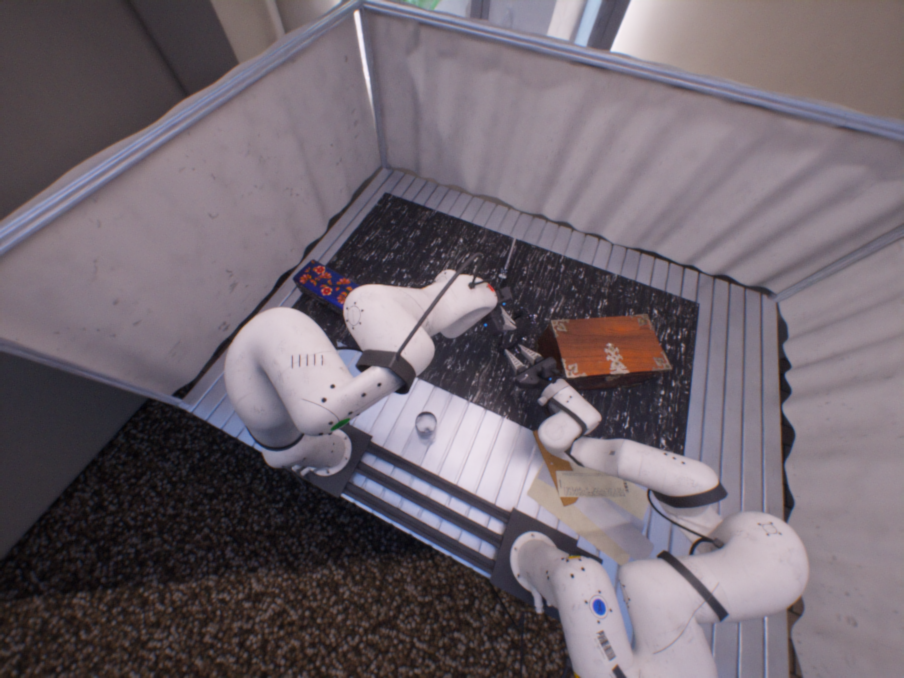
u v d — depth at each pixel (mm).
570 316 1097
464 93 1059
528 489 846
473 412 936
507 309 1102
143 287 731
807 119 774
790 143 822
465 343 1038
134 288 713
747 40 769
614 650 439
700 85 776
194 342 913
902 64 705
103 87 1136
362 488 846
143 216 684
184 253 794
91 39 1066
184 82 1315
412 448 885
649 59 868
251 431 437
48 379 1320
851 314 915
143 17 1135
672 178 990
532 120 1041
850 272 950
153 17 1118
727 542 488
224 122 747
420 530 771
